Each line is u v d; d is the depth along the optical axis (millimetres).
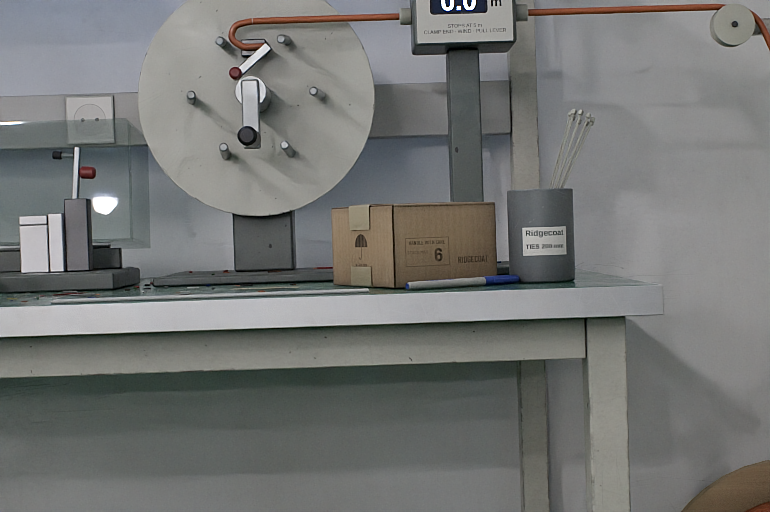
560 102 2080
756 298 2093
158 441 2086
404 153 2078
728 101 2084
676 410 2096
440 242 1423
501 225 2084
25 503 2085
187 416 2085
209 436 2086
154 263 2078
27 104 1981
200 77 1730
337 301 1303
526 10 1702
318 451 2089
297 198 1736
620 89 2081
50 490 2085
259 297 1317
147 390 2083
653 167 2085
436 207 1421
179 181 1733
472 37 1662
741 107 2085
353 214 1472
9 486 2084
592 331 1348
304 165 1735
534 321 1352
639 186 2086
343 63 1732
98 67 2069
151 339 1347
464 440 2092
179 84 1730
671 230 2088
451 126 1700
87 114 1978
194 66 1730
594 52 2079
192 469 2087
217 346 1348
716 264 2090
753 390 2097
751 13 1706
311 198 1736
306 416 2088
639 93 2082
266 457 2089
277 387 2086
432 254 1418
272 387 2086
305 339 1349
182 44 1729
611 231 2087
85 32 2067
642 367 2093
